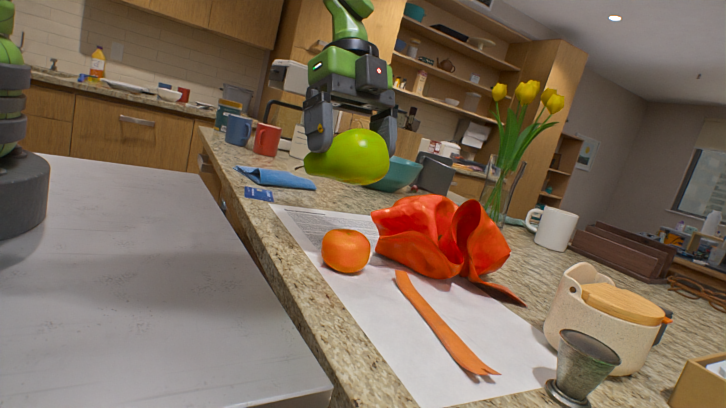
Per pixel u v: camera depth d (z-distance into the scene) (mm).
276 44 2896
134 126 2237
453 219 493
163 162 2363
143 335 217
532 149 3866
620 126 5528
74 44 2489
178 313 246
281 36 2795
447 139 4126
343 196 911
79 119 2108
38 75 1964
